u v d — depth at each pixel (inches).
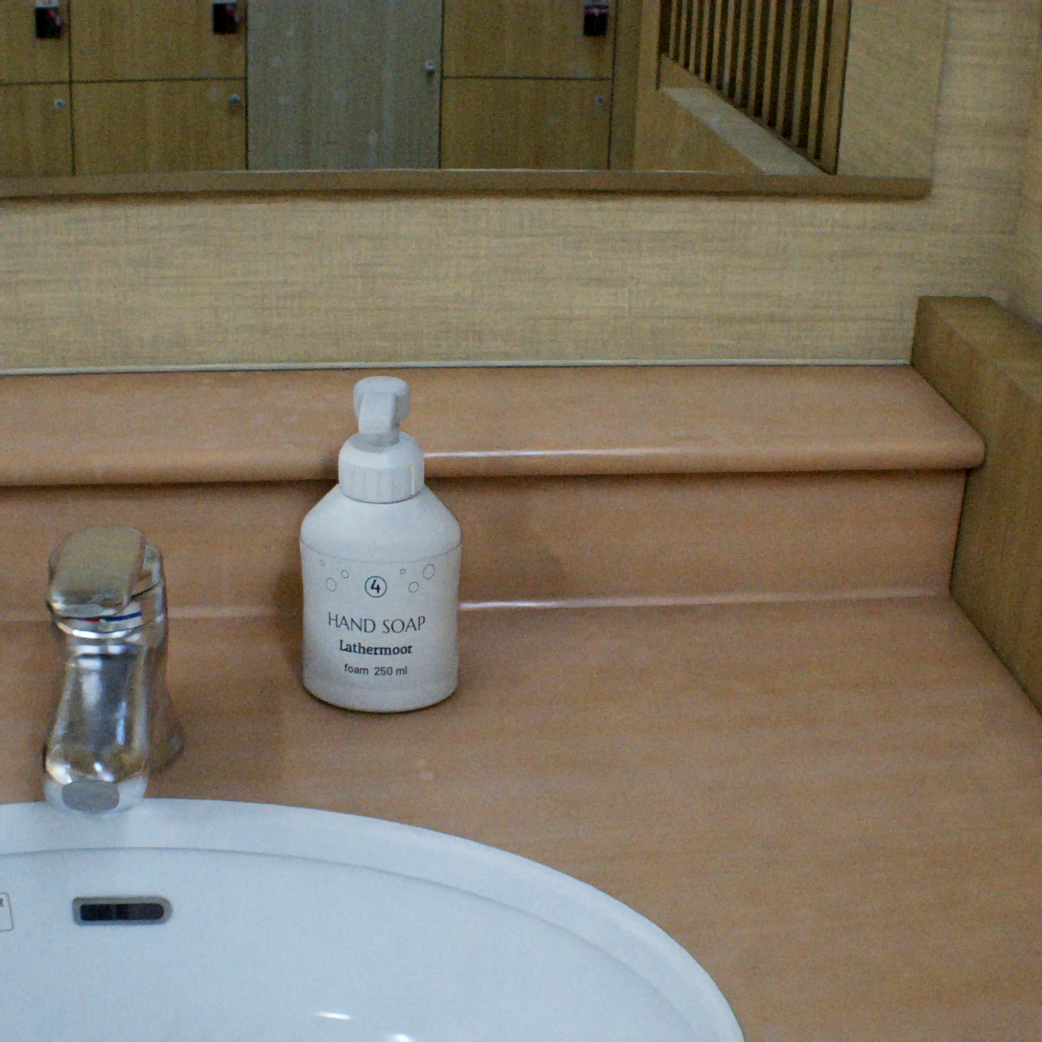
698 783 31.44
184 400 37.16
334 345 39.24
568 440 35.76
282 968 31.01
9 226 37.04
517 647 36.02
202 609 36.75
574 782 31.35
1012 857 29.37
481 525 36.83
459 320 39.39
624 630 36.89
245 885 30.75
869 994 25.91
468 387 38.49
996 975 26.33
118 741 27.12
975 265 40.45
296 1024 30.83
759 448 36.12
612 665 35.45
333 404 37.22
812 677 35.23
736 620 37.48
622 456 35.71
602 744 32.60
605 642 36.36
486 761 31.91
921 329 40.47
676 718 33.57
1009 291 40.78
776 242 39.58
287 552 36.50
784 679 35.13
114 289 37.98
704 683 34.88
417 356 39.62
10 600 36.11
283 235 38.00
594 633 36.71
